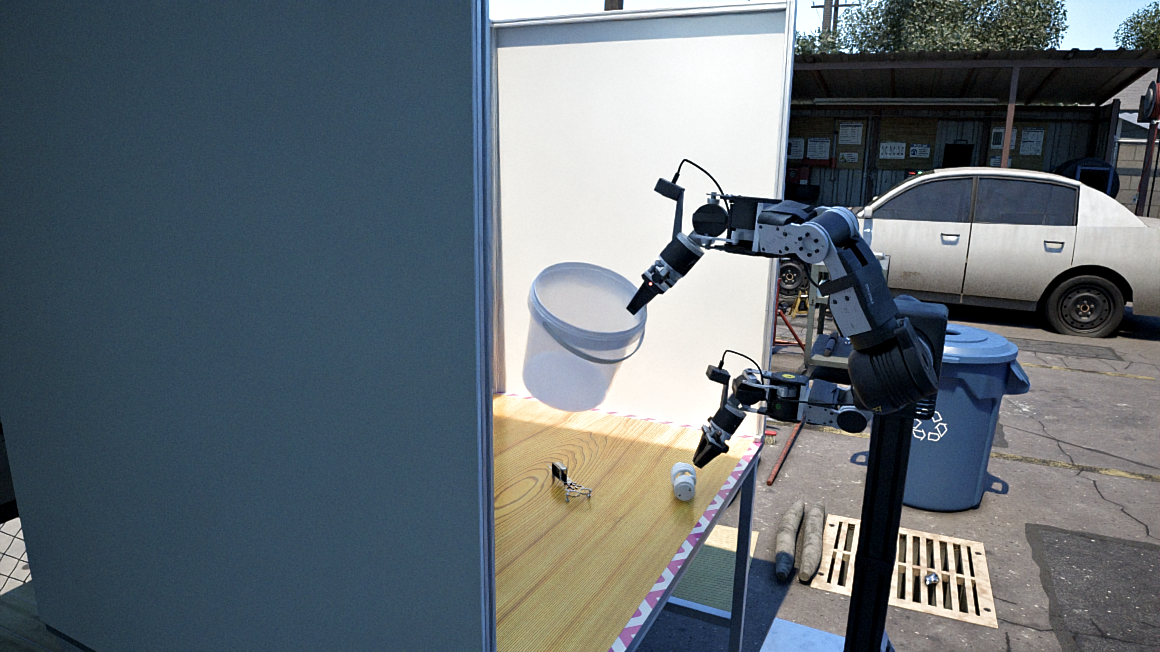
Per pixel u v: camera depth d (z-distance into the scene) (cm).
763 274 183.2
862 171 1215.2
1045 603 245.3
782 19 169.1
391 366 66.9
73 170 82.8
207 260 75.3
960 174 673.1
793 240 102.8
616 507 152.6
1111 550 279.5
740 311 187.7
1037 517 306.6
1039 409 443.9
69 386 92.3
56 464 97.9
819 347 517.3
